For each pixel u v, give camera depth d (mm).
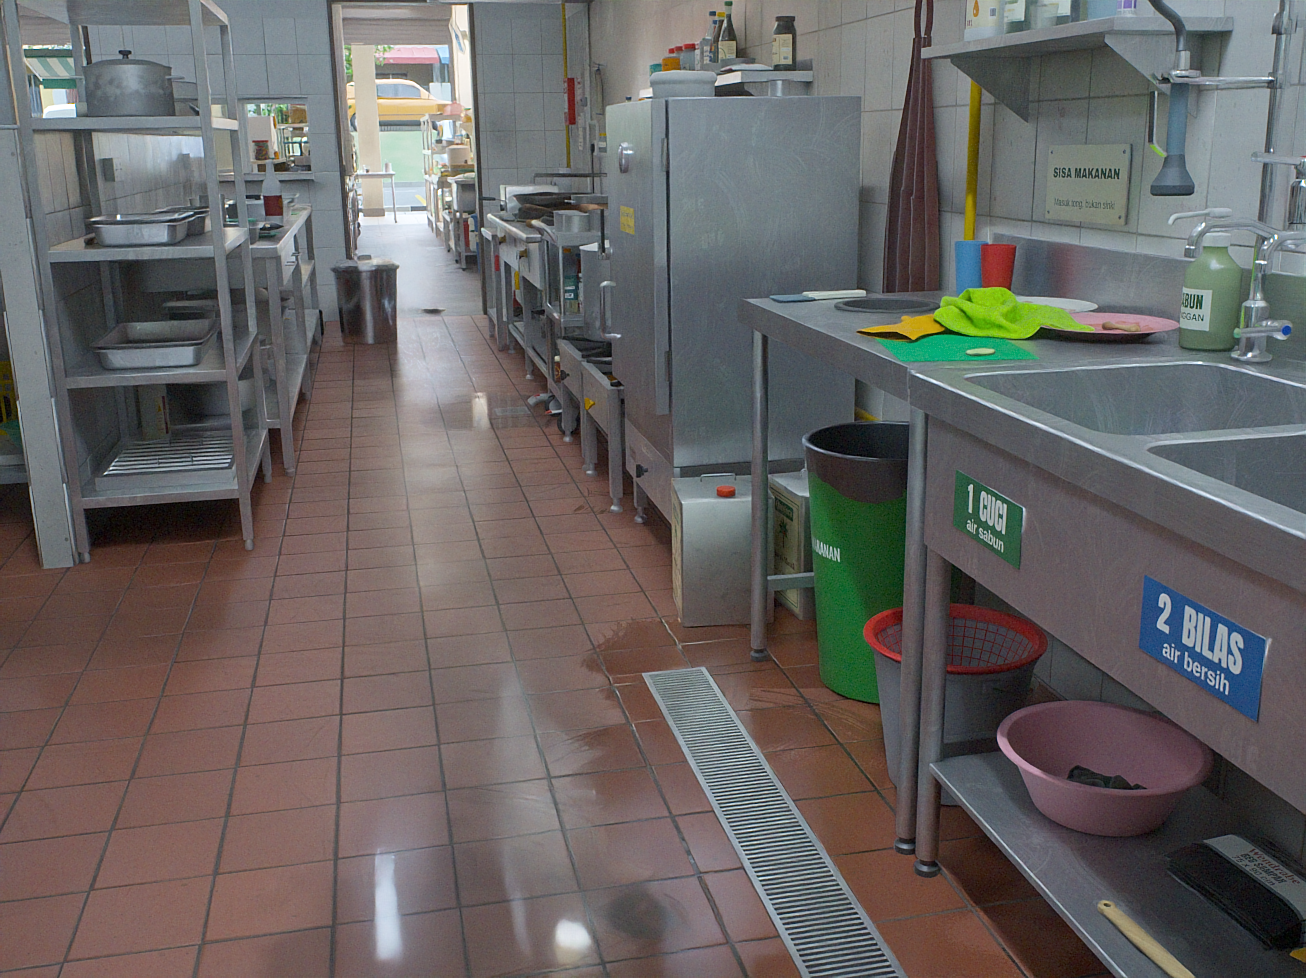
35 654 3164
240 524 4219
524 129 8968
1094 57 2539
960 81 3110
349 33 18641
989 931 2011
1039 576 1641
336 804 2427
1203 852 1737
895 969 1919
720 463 3507
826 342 2330
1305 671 1172
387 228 18617
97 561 3864
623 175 3637
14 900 2133
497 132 8933
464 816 2373
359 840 2298
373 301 7853
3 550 3986
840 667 2831
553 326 5785
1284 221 2048
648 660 3069
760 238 3376
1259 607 1228
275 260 4609
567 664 3054
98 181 4363
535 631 3263
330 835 2316
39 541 3803
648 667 3029
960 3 3084
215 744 2675
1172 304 2321
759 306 2718
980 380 1960
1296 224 1851
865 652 2779
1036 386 1983
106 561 3863
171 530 4167
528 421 5702
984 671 2251
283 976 1927
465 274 12023
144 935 2030
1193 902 1702
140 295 5192
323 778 2525
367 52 20938
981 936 1996
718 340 3420
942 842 2262
